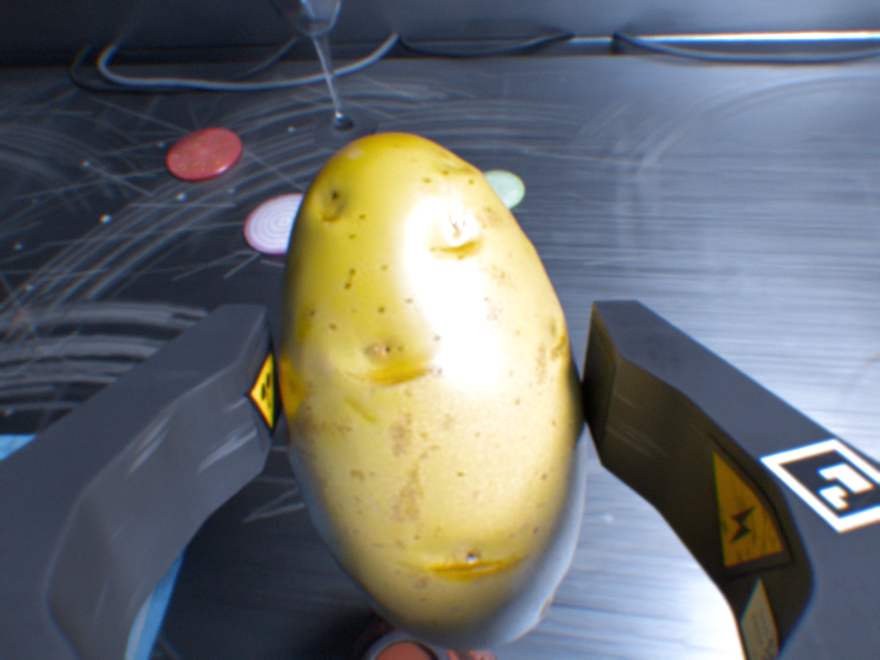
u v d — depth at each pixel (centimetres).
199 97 59.5
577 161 48.2
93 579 7.6
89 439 8.4
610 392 10.8
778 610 7.3
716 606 28.8
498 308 10.4
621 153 48.2
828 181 44.1
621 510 31.9
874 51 51.3
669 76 53.4
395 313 10.0
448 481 10.2
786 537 7.3
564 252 42.8
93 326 43.4
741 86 51.6
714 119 49.4
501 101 53.8
